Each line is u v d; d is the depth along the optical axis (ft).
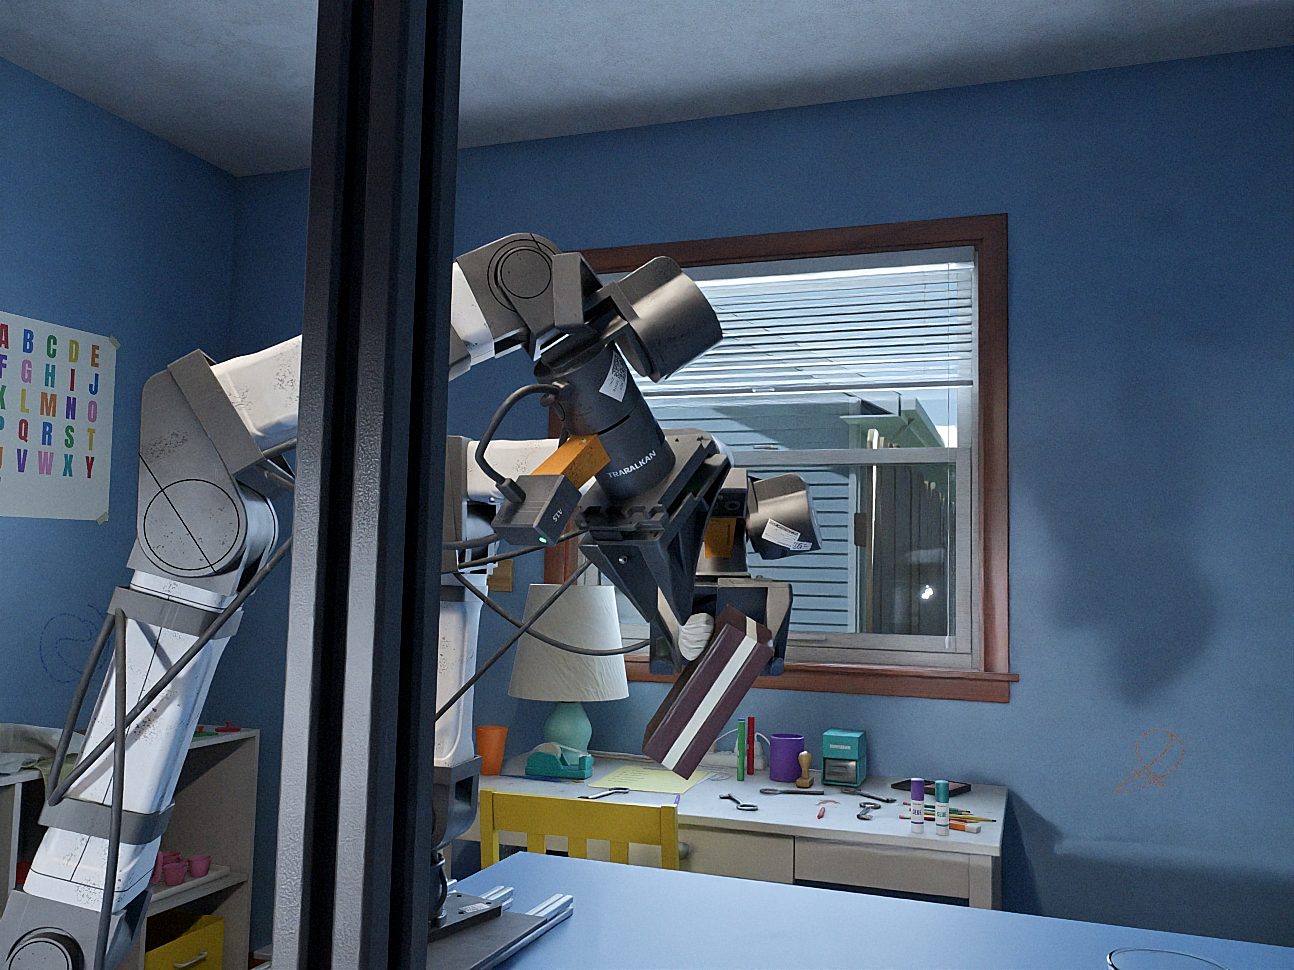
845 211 9.003
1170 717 7.883
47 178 9.032
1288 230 7.888
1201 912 7.714
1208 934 7.688
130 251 9.857
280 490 2.356
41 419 8.962
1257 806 7.652
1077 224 8.380
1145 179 8.242
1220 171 8.072
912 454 8.877
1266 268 7.915
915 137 8.858
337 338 0.630
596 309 2.422
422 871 0.637
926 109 8.847
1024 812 8.160
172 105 9.483
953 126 8.762
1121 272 8.245
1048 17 7.677
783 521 3.067
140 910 2.211
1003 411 8.415
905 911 3.963
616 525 2.389
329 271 0.630
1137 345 8.165
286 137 10.135
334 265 0.631
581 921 3.768
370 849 0.591
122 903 2.081
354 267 0.642
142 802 2.101
